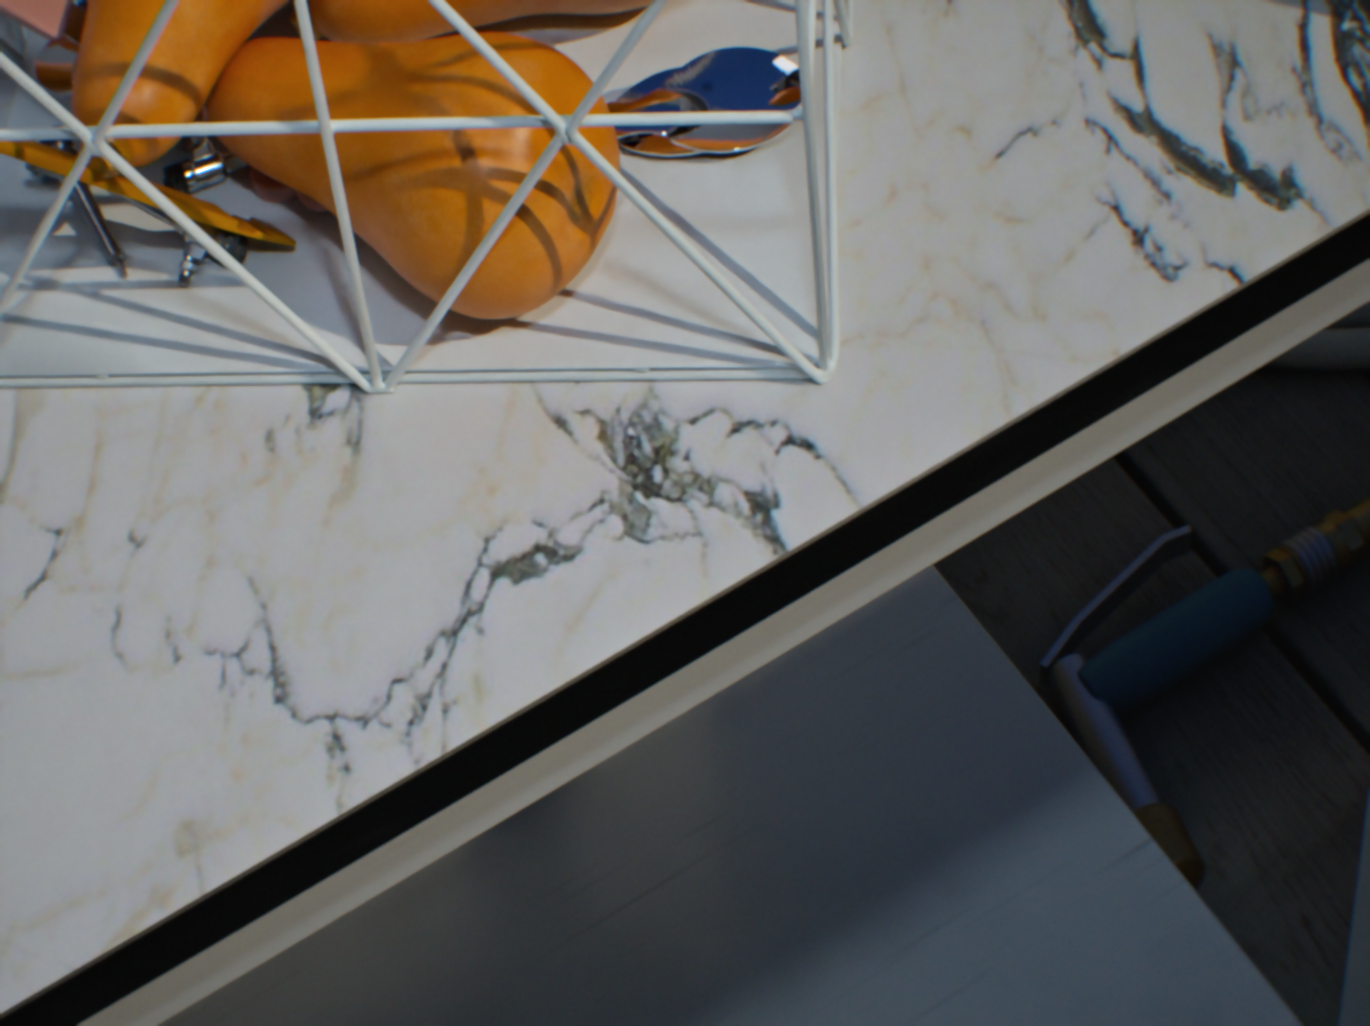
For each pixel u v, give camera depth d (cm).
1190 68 94.4
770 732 147.0
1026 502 92.2
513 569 86.1
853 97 94.8
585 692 84.6
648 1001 139.7
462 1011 140.1
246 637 85.6
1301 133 92.6
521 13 94.8
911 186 92.6
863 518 86.6
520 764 86.8
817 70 94.7
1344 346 184.5
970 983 138.8
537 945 141.7
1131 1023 137.0
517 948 141.7
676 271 90.7
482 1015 139.9
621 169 93.1
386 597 85.9
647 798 145.5
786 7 96.3
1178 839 165.6
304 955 142.4
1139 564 176.4
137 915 80.9
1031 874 141.6
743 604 86.0
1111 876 141.2
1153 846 141.9
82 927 80.9
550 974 140.8
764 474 87.2
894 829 143.5
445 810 86.2
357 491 88.0
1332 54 94.3
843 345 89.5
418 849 86.6
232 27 89.6
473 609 85.5
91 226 92.9
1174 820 166.5
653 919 142.0
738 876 142.8
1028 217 91.6
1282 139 92.5
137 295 91.9
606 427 88.6
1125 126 93.3
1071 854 142.0
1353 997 130.8
